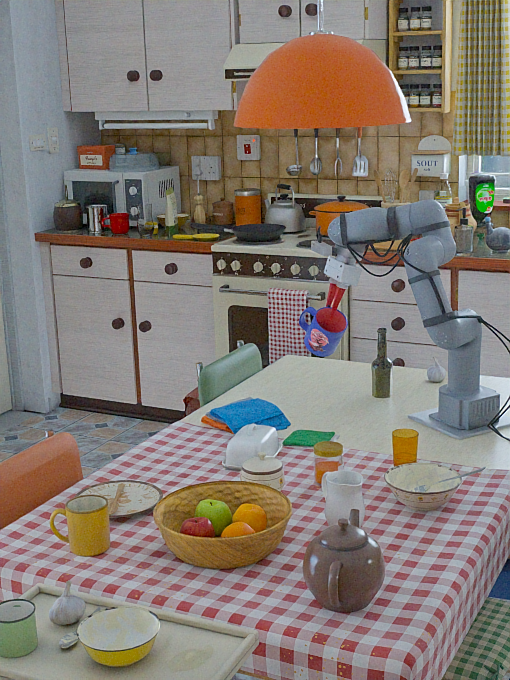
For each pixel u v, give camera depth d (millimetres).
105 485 2210
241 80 4533
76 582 1815
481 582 1927
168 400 4755
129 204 4804
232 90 4502
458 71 4264
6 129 4710
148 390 4793
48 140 4855
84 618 1692
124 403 4957
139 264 4638
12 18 4555
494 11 4152
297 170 4759
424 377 2946
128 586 1791
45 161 4856
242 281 4335
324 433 2501
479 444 2423
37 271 4878
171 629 1651
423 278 2396
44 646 1612
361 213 2538
